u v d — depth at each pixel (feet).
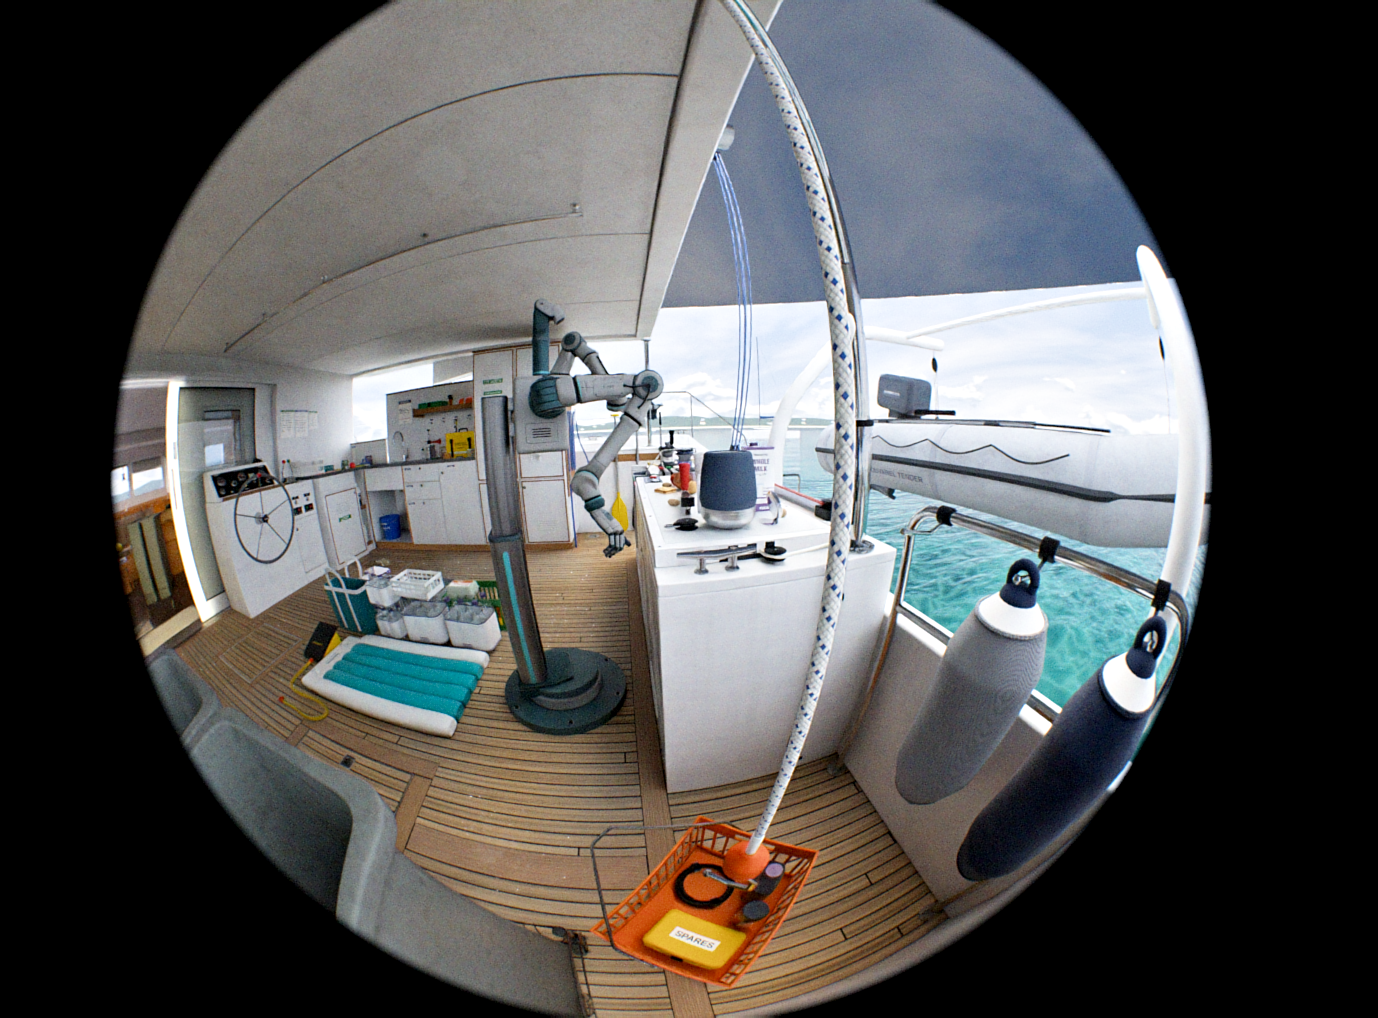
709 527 2.797
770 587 2.199
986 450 3.219
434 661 3.998
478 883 1.035
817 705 2.474
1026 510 2.550
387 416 10.378
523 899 1.007
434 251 4.016
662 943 0.640
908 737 1.155
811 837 1.668
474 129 1.782
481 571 8.311
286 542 5.225
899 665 2.087
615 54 1.181
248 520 3.826
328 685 2.645
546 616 6.252
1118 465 1.087
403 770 2.097
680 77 1.560
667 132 2.422
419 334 7.852
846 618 2.338
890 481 5.528
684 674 2.234
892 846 1.204
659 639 2.187
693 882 1.374
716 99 1.723
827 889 1.006
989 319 3.475
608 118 2.074
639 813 2.224
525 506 9.839
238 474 3.856
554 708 3.579
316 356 6.567
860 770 2.184
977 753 0.702
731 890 1.204
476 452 9.422
